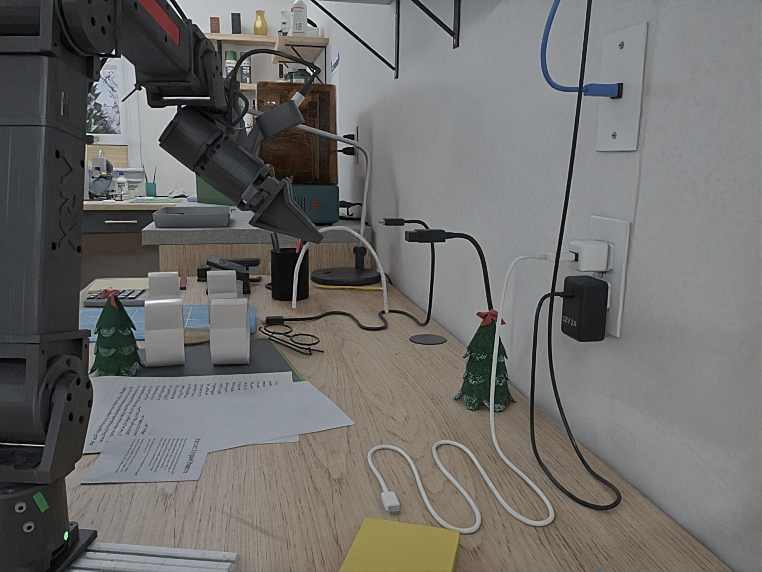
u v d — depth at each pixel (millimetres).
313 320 1189
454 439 688
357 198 2069
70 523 454
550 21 574
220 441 671
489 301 882
